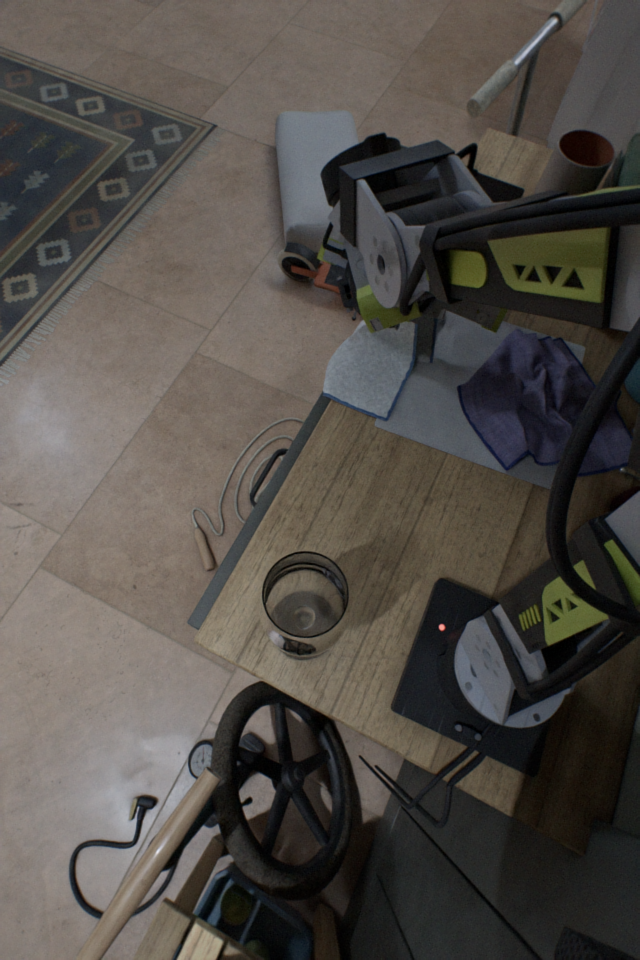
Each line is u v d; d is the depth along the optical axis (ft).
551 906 1.496
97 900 3.512
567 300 0.609
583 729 1.583
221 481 4.725
